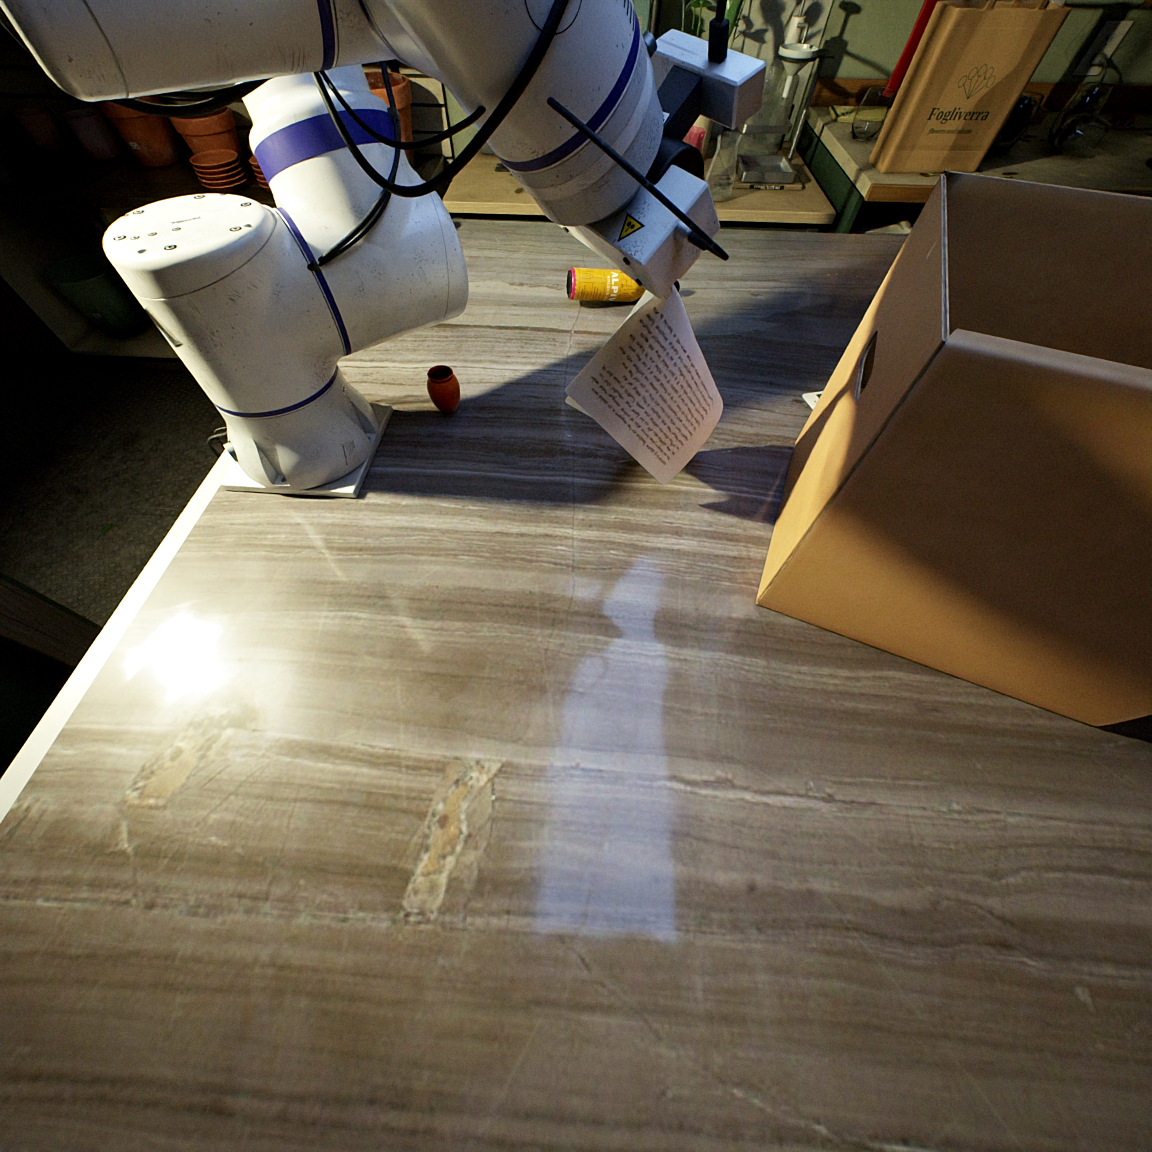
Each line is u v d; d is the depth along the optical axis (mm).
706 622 551
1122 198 406
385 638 538
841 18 1512
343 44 271
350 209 501
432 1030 357
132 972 375
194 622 548
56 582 1608
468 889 407
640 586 578
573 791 450
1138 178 1299
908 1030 358
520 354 849
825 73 1615
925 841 428
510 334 885
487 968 378
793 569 483
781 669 519
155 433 2027
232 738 476
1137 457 288
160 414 2097
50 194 1611
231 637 538
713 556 603
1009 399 292
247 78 269
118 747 470
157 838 427
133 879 410
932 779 457
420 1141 326
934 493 358
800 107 1689
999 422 304
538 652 529
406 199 531
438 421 747
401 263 539
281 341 517
